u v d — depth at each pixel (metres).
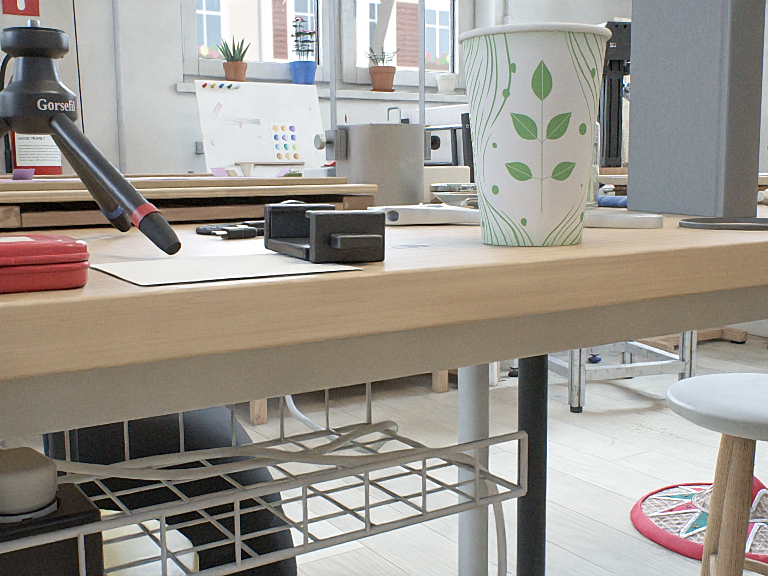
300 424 2.813
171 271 0.362
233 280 0.338
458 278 0.383
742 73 0.686
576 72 0.453
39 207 0.718
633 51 0.816
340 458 0.635
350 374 0.447
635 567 1.789
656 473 2.333
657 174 0.787
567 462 2.427
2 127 0.462
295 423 2.825
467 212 0.639
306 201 0.812
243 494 0.495
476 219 0.637
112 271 0.363
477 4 3.989
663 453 2.495
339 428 0.756
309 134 3.233
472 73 0.471
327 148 0.941
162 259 0.410
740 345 3.973
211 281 0.336
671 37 0.758
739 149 0.693
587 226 0.606
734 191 0.697
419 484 2.269
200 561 1.145
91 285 0.328
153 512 0.468
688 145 0.741
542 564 1.244
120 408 0.386
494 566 1.800
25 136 2.776
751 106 0.691
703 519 1.919
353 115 3.573
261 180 0.750
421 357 0.470
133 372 0.388
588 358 3.658
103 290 0.314
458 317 0.385
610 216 0.599
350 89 3.714
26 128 0.460
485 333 0.492
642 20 0.800
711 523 1.462
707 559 1.479
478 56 0.463
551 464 2.412
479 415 1.156
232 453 0.660
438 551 1.873
